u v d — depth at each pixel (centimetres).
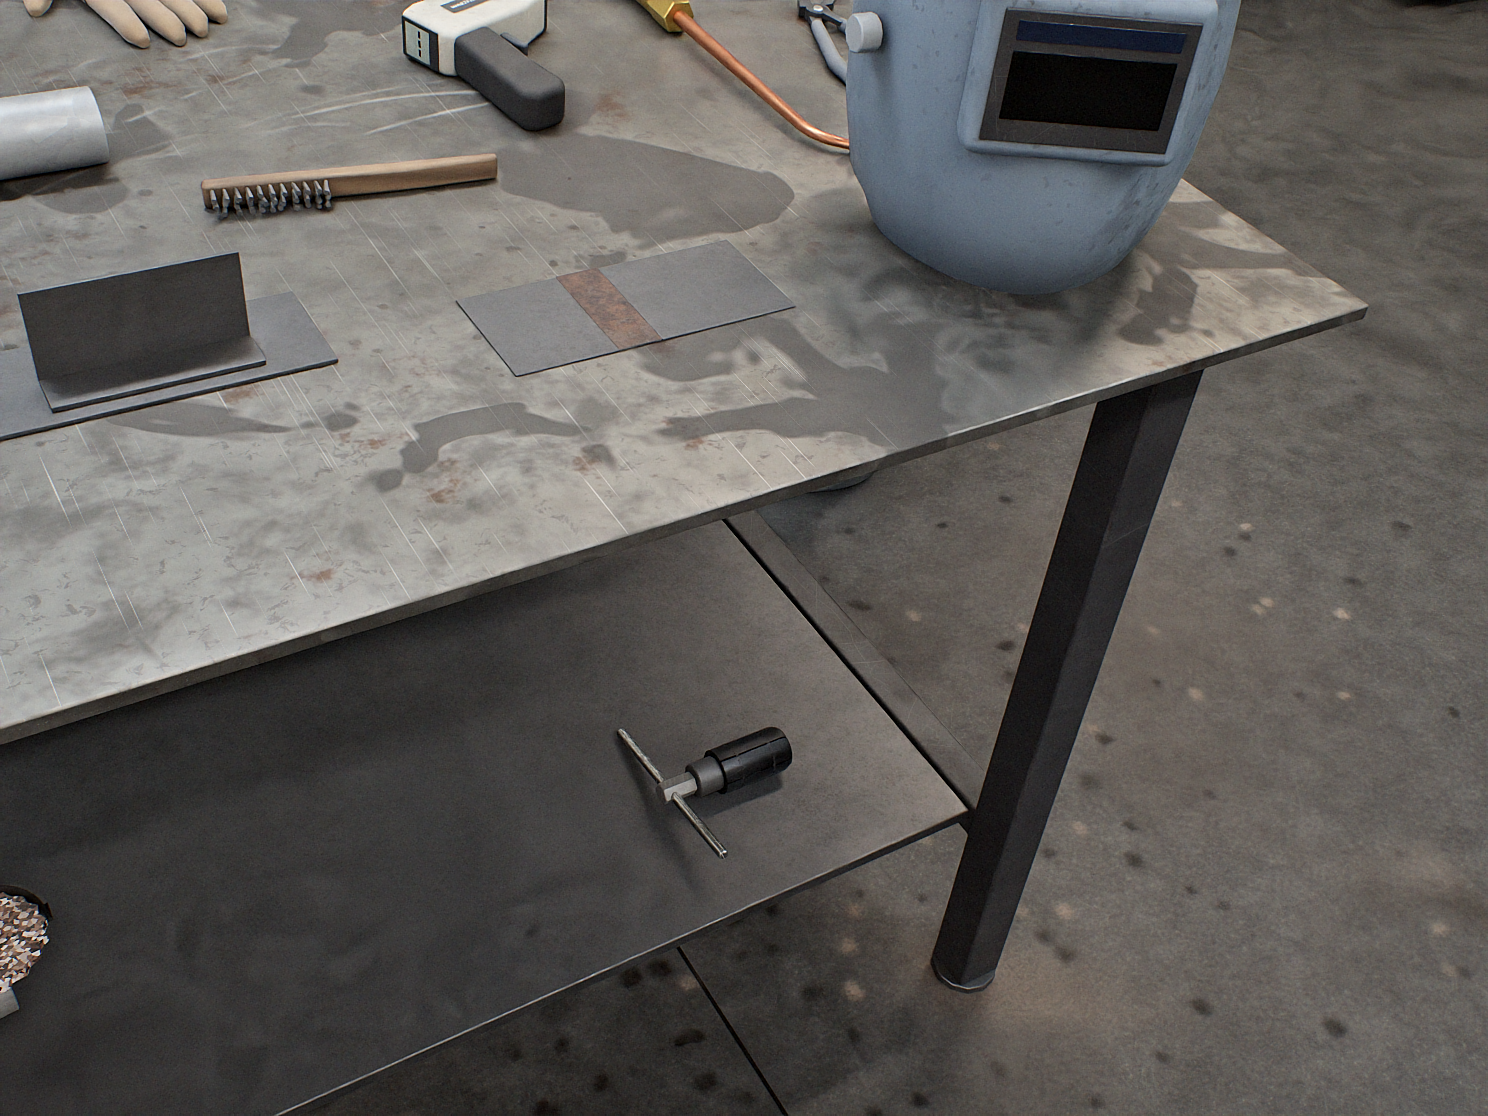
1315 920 179.8
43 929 126.8
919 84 100.5
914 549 220.9
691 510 88.3
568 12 135.6
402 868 143.9
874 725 162.6
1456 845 190.1
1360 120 339.1
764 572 178.3
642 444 92.3
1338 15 381.8
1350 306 111.7
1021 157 99.4
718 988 165.6
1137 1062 164.0
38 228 103.0
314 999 133.3
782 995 165.8
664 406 95.3
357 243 105.4
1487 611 222.8
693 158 118.6
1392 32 377.1
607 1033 160.5
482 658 164.3
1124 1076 162.6
